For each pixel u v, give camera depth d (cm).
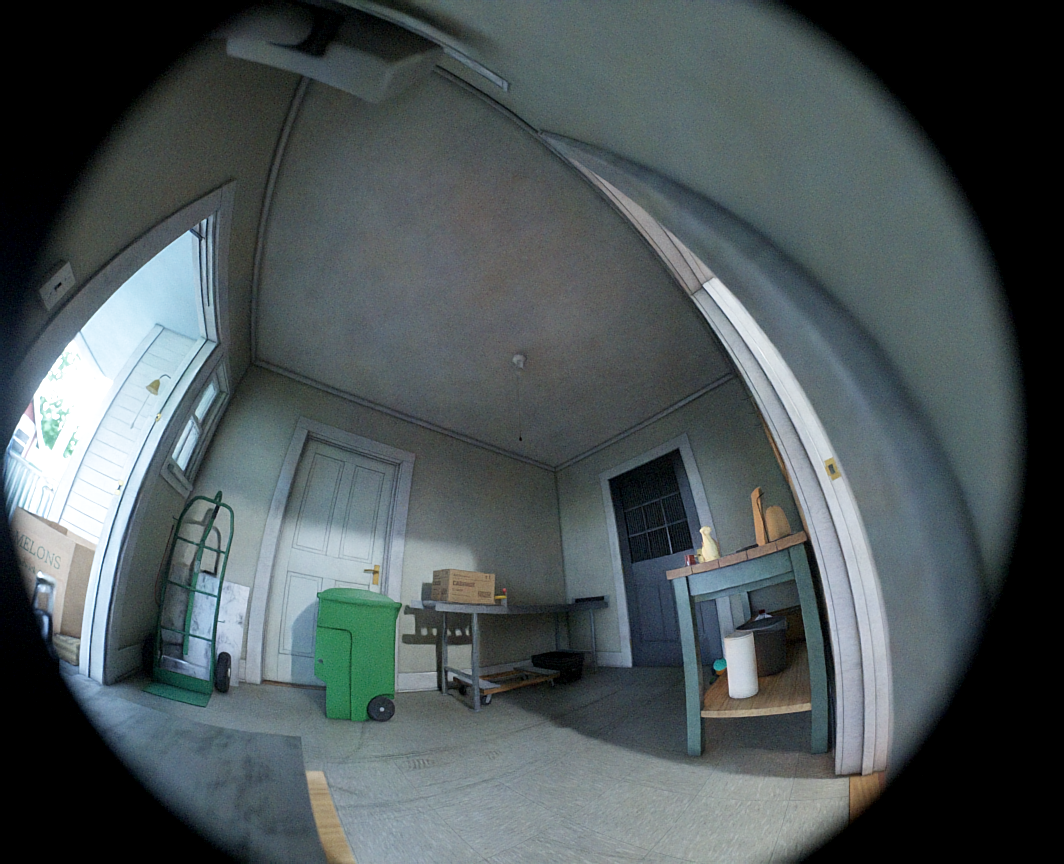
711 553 100.8
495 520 308.6
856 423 7.1
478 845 32.6
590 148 31.6
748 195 8.6
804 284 8.4
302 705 105.3
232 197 70.9
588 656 263.1
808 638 57.1
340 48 9.8
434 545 252.4
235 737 18.3
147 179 25.1
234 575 136.4
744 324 97.8
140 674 46.4
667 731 90.4
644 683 171.0
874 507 7.2
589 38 5.6
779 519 85.8
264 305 162.0
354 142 90.1
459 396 270.5
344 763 63.5
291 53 8.6
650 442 302.7
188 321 147.8
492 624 248.9
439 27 13.2
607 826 37.5
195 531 127.9
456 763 79.6
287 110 62.3
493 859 27.4
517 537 316.7
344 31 9.1
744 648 81.6
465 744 98.3
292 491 198.8
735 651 83.4
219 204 65.7
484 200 127.7
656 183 18.0
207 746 13.0
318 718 96.2
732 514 210.0
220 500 134.8
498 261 160.7
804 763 31.2
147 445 82.1
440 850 29.1
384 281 165.3
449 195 123.6
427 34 18.2
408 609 209.8
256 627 129.6
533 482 371.6
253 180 78.9
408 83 17.8
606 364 239.4
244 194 79.6
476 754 88.9
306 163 92.2
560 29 5.9
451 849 30.1
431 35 18.1
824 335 7.5
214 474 152.1
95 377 139.8
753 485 202.3
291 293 159.4
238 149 54.9
